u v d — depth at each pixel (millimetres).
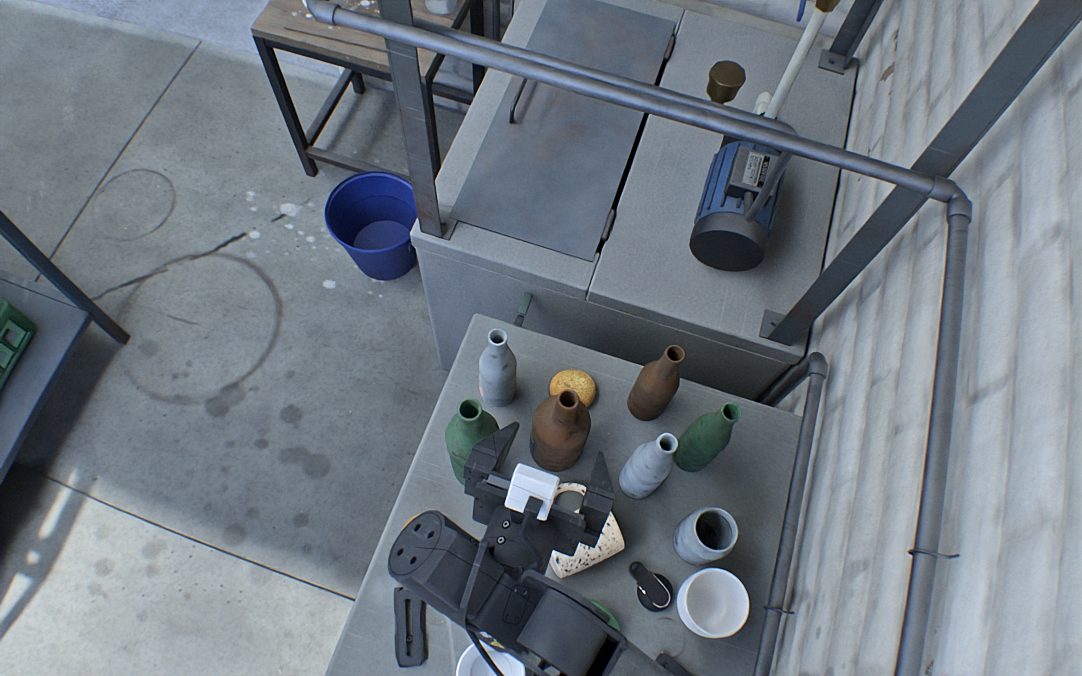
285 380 2065
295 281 2196
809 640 941
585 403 1193
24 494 1891
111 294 2149
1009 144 819
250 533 1888
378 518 1919
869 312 1117
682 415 1216
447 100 2459
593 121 1561
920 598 631
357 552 1881
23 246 1580
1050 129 725
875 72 1539
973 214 871
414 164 1228
